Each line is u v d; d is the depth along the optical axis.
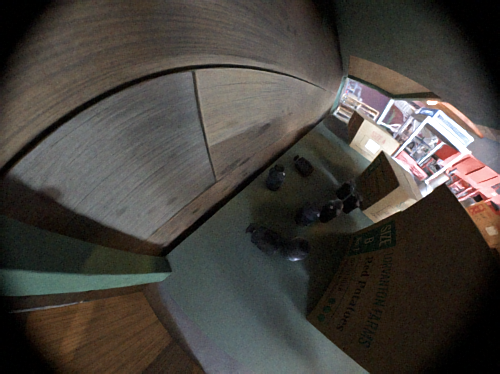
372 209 0.257
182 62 0.069
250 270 0.220
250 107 0.204
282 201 0.335
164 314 0.190
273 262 0.231
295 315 0.139
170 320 0.180
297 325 0.121
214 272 0.212
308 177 0.397
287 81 0.220
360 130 0.488
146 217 0.157
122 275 0.072
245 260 0.235
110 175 0.078
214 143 0.200
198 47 0.065
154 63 0.051
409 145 2.554
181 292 0.168
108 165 0.072
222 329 0.121
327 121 0.905
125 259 0.097
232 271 0.217
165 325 0.161
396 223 0.105
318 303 0.147
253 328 0.125
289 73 0.200
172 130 0.124
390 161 0.227
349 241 0.238
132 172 0.105
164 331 0.137
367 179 0.351
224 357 0.114
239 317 0.144
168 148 0.136
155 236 0.196
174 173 0.169
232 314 0.148
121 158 0.084
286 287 0.189
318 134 0.646
